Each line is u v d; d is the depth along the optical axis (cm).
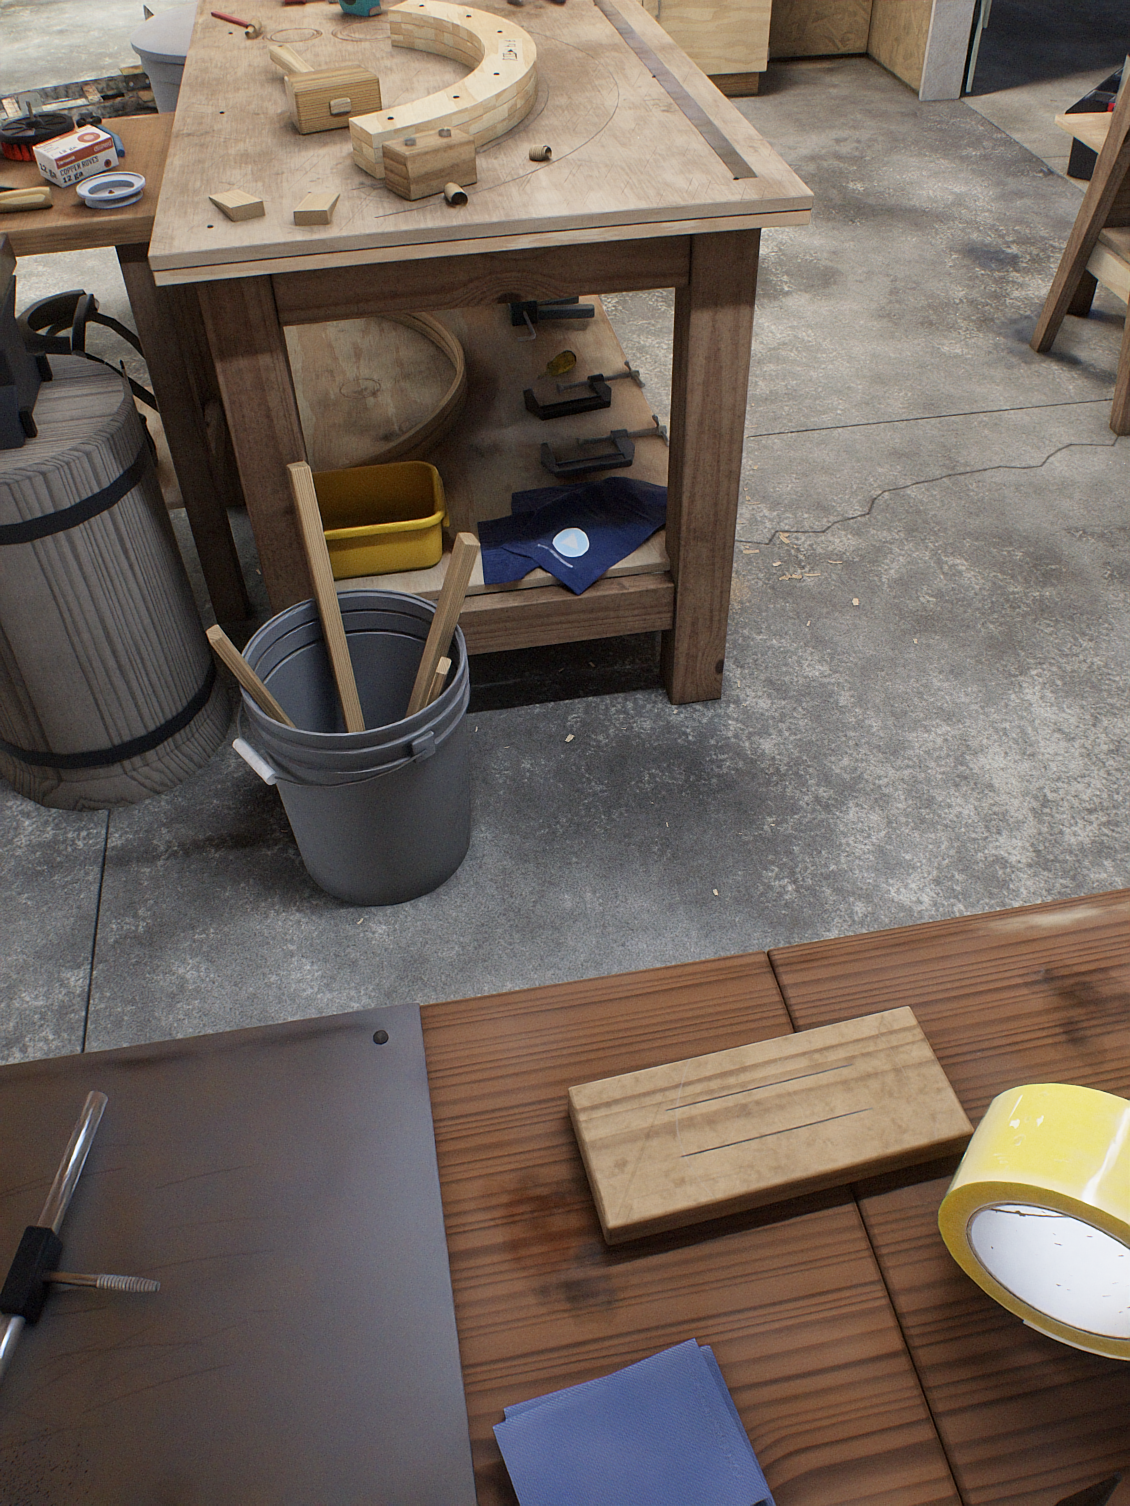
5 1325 48.4
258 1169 54.6
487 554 196.0
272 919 178.7
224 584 222.5
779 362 297.0
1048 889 179.6
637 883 182.2
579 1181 54.4
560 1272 51.5
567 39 199.6
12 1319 48.6
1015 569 235.6
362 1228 52.6
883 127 420.6
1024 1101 47.3
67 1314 50.0
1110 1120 44.7
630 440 220.5
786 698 210.5
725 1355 49.0
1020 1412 47.0
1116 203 271.2
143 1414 47.2
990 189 377.6
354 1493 45.1
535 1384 48.3
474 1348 49.4
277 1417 47.1
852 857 184.9
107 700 182.7
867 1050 56.7
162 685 188.2
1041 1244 50.3
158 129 202.4
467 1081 58.2
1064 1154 44.1
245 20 214.6
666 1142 53.7
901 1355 48.8
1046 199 371.4
